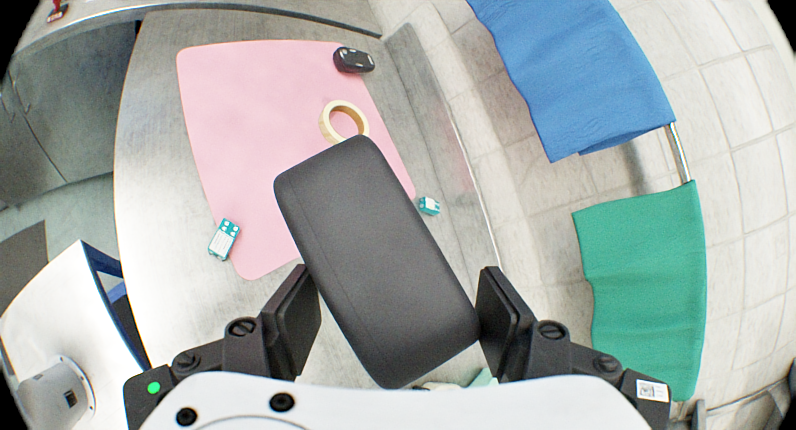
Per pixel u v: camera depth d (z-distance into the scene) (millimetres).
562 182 449
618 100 275
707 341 239
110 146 495
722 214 220
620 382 51
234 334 66
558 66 318
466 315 94
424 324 92
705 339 244
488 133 535
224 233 280
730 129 175
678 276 248
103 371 184
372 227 98
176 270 244
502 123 508
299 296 90
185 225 263
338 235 96
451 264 585
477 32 484
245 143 337
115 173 197
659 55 244
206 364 55
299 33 447
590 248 353
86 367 157
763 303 126
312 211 97
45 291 123
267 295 319
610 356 57
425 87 592
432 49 576
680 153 225
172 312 227
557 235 475
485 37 476
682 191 231
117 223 195
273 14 430
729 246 211
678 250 243
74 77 184
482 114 534
